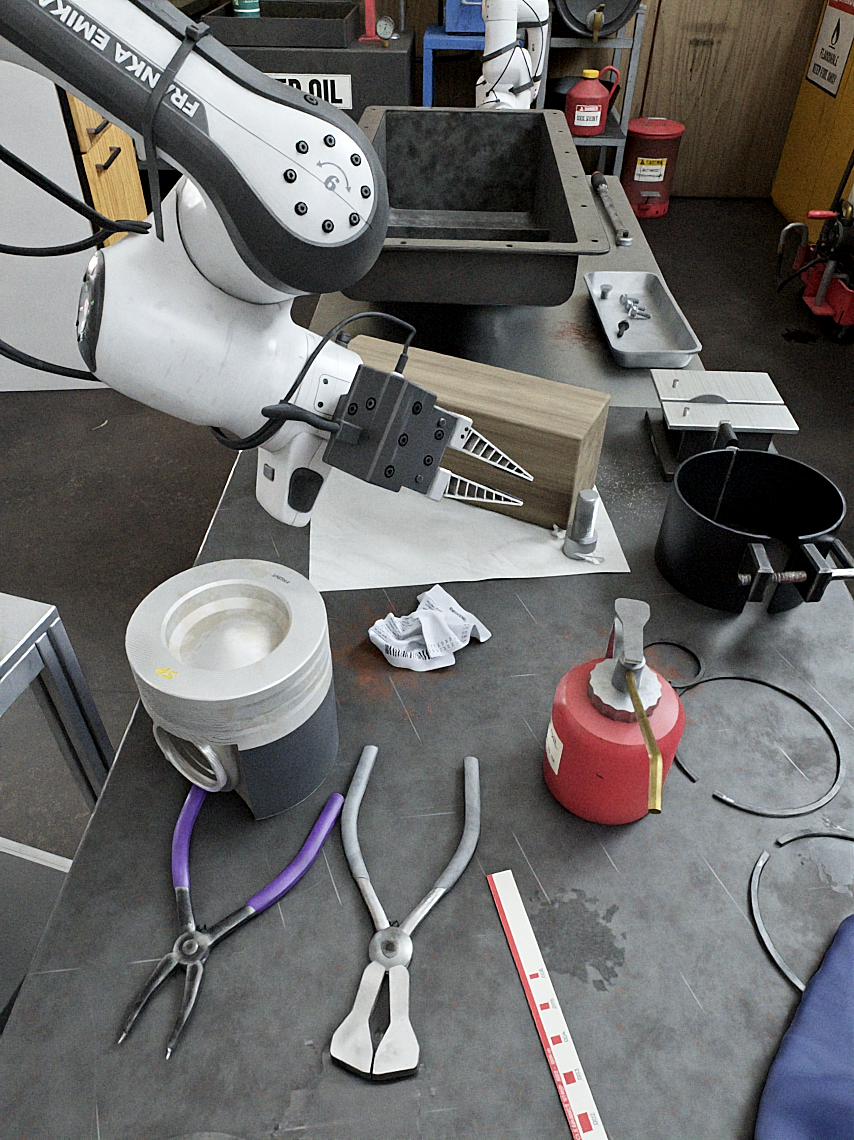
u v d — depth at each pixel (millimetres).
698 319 3186
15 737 1635
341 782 565
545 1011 451
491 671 644
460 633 658
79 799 1528
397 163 1590
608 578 729
